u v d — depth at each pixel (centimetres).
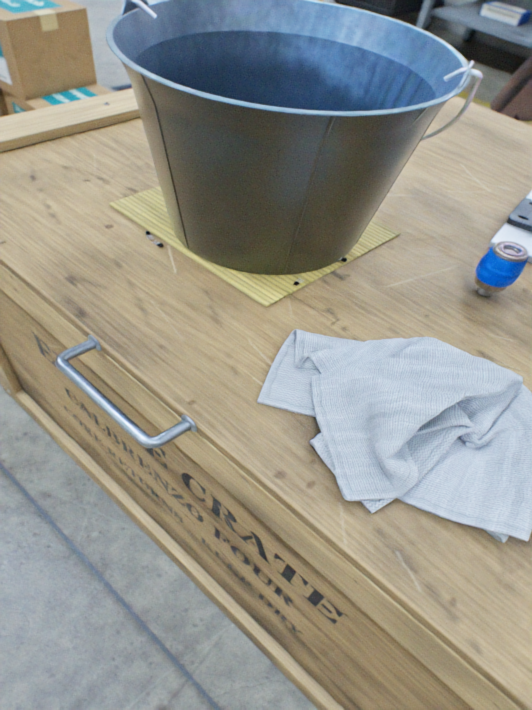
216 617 102.7
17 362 101.5
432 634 40.0
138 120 87.0
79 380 51.0
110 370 57.0
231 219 55.3
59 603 101.8
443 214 76.7
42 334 75.8
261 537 60.8
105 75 263.2
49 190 71.3
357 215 57.7
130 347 54.2
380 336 58.7
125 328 55.9
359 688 69.3
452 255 70.2
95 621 100.3
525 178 86.3
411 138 50.6
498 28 297.9
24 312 75.6
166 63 59.8
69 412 95.0
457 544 43.4
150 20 56.1
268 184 50.0
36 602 101.5
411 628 41.9
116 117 84.7
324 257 62.5
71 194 71.2
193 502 72.4
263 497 47.6
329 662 72.1
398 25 59.8
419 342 50.8
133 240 65.9
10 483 116.9
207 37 61.7
